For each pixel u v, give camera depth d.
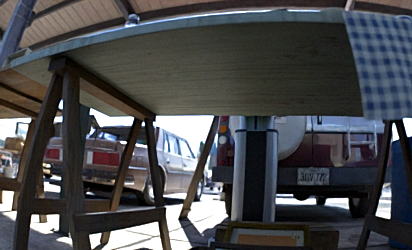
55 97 0.797
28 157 0.740
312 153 2.369
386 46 0.441
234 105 1.163
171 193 4.662
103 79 0.939
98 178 3.065
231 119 2.387
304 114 1.205
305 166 2.351
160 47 0.694
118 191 1.316
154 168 1.264
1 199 1.630
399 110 0.403
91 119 1.563
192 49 0.698
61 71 0.763
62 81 0.809
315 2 4.782
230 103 1.140
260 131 1.685
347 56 0.627
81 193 0.706
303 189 2.370
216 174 2.496
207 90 1.005
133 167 3.314
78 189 0.698
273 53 0.679
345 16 0.486
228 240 0.833
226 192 2.951
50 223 1.470
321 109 1.105
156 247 1.381
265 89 0.945
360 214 2.654
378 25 0.459
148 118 1.331
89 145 3.281
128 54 0.739
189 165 5.464
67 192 0.661
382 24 0.456
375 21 0.463
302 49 0.636
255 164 1.652
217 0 5.410
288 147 2.178
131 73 0.879
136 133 1.363
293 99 1.019
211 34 0.616
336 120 2.351
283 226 0.846
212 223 2.556
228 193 3.023
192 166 5.658
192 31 0.608
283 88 0.917
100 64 0.808
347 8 4.271
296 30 0.556
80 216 0.659
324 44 0.593
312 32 0.552
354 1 4.258
